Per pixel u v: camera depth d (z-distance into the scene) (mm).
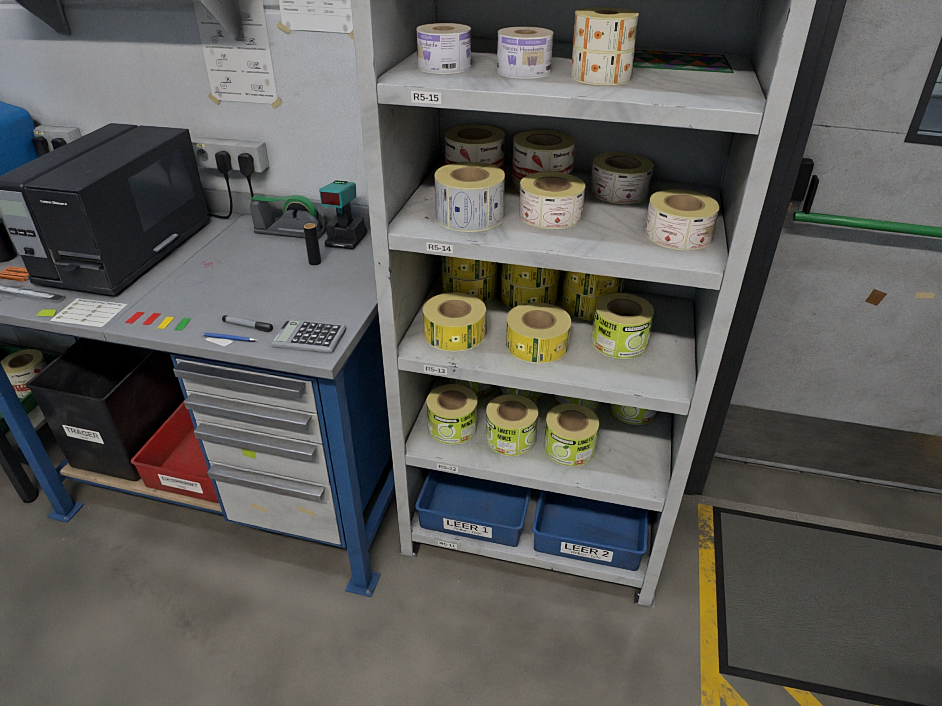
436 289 1941
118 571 2096
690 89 1262
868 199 1836
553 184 1549
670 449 1896
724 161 1663
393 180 1512
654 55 1474
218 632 1932
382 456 2162
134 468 2142
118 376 2393
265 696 1782
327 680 1820
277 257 1889
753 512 2294
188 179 1926
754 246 1782
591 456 1857
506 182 1710
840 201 1858
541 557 2007
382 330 1636
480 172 1513
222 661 1860
